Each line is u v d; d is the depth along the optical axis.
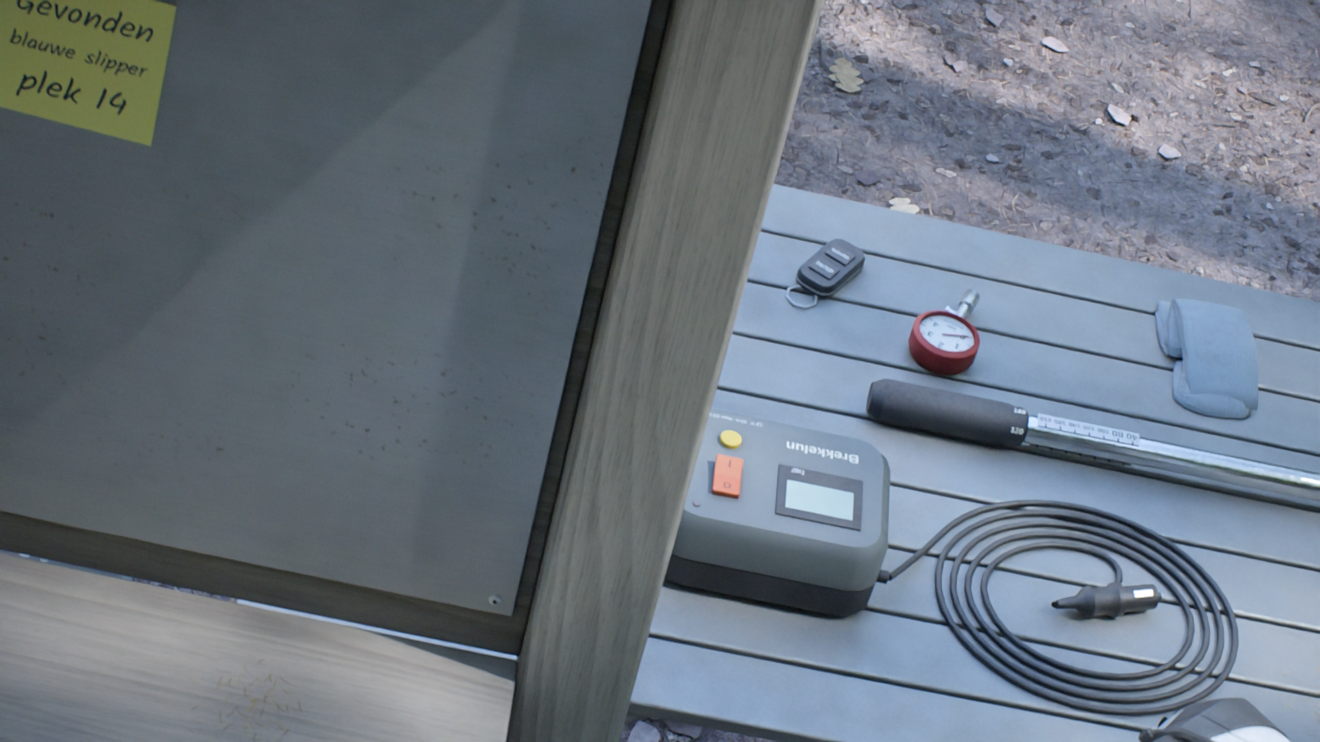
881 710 2.008
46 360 1.549
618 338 1.483
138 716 1.592
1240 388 2.331
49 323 1.531
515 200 1.447
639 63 1.391
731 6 1.340
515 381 1.528
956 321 2.310
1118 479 2.239
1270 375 2.374
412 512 1.601
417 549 1.620
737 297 1.459
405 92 1.408
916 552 2.121
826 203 2.427
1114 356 2.354
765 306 2.311
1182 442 2.287
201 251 1.487
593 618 1.624
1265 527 2.230
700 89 1.374
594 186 1.436
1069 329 2.366
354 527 1.613
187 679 1.619
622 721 1.683
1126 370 2.341
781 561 2.025
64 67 1.413
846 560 2.021
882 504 2.060
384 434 1.563
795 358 2.270
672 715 1.975
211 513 1.616
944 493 2.191
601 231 1.463
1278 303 2.450
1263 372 2.375
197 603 1.663
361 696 1.636
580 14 1.368
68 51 1.406
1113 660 2.089
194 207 1.468
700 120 1.386
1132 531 2.189
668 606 2.043
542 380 1.526
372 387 1.541
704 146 1.396
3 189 1.471
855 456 2.090
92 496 1.616
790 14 1.340
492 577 1.630
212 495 1.606
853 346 2.295
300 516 1.611
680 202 1.421
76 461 1.599
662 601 2.045
